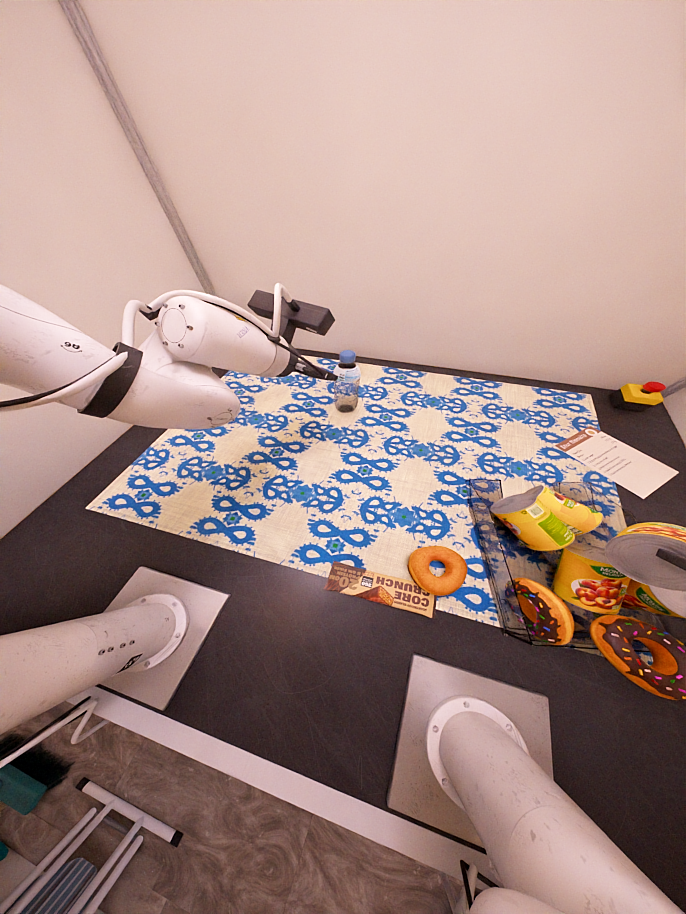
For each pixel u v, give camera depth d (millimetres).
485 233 481
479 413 673
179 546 485
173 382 216
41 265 428
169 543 488
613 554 294
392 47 335
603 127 350
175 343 241
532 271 517
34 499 531
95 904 569
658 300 509
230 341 253
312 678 368
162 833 717
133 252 544
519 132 370
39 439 505
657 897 150
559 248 475
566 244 467
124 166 483
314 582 443
